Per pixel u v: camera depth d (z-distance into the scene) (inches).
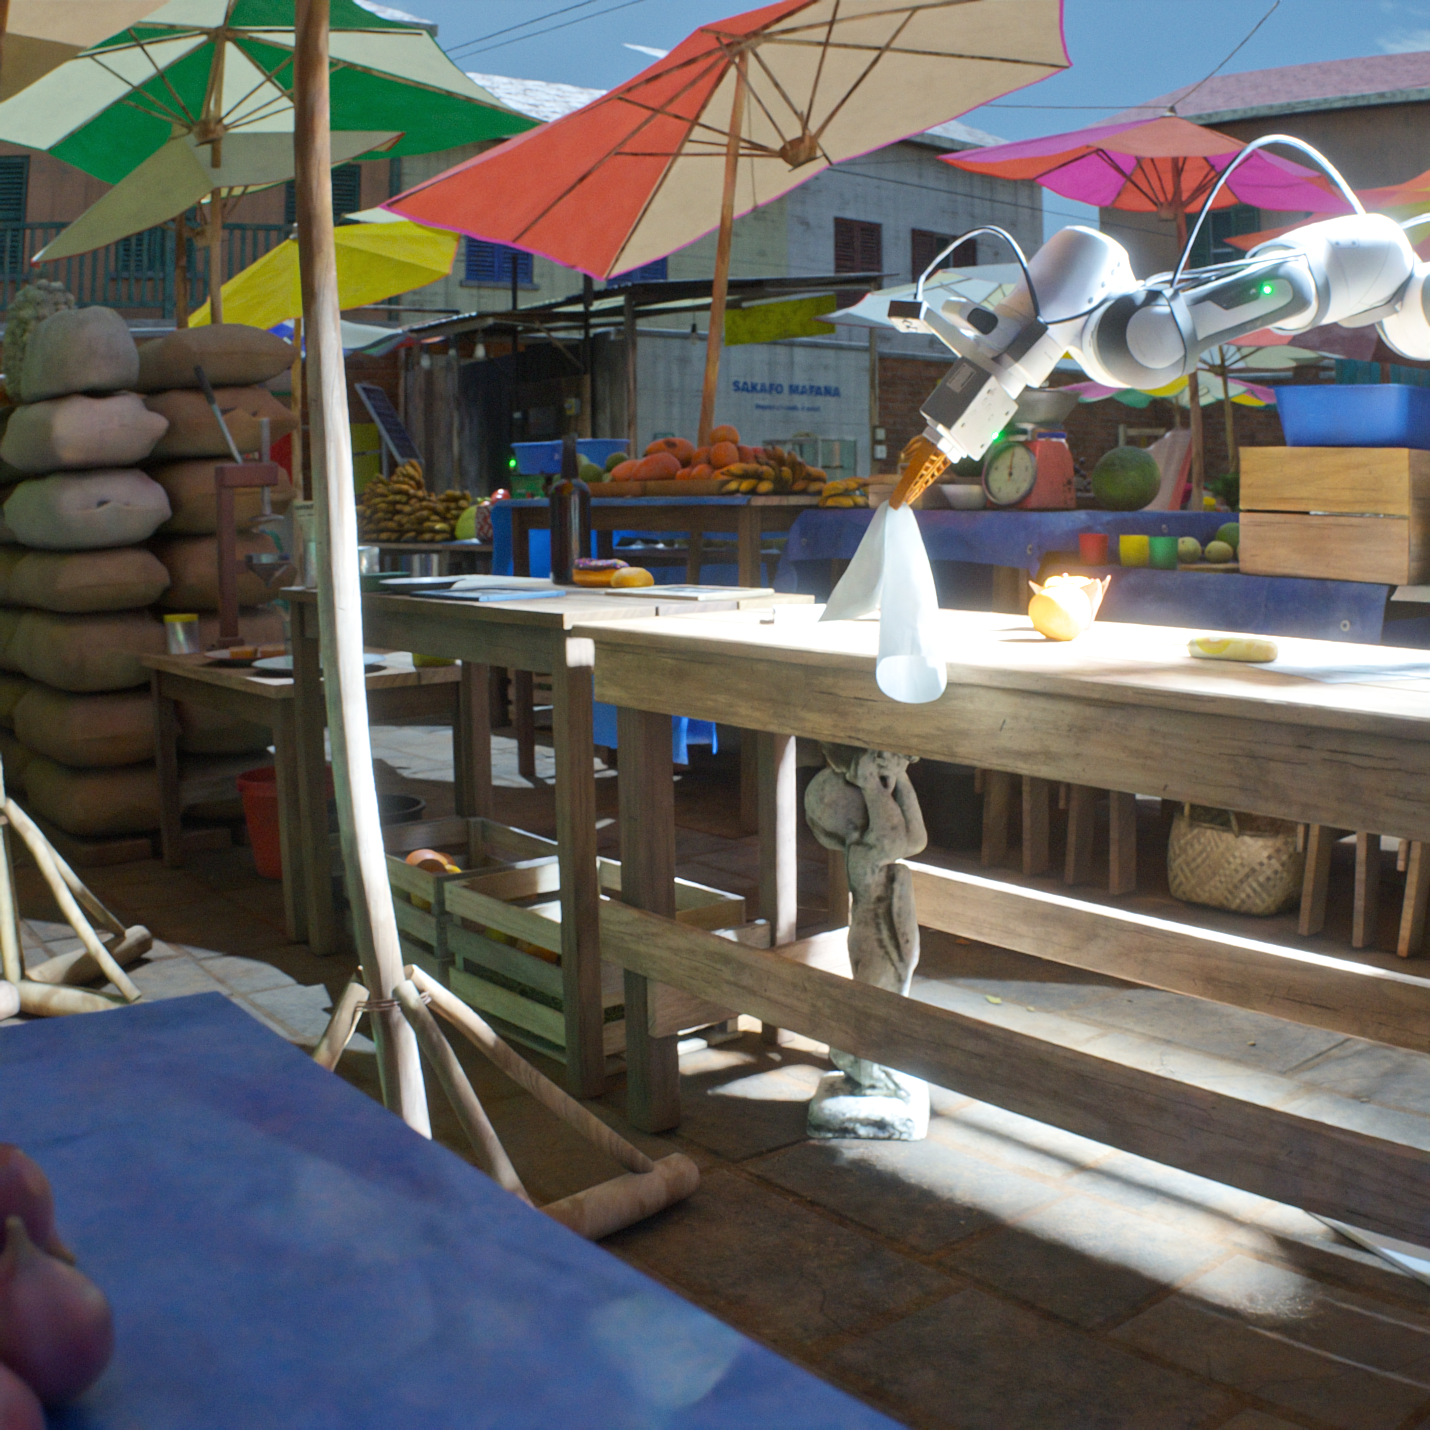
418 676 133.16
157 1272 20.15
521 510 202.30
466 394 444.91
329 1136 25.49
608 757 215.46
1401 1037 71.06
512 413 418.11
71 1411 16.13
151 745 158.91
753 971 79.15
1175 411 594.72
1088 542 140.14
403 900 123.63
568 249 209.91
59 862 112.84
